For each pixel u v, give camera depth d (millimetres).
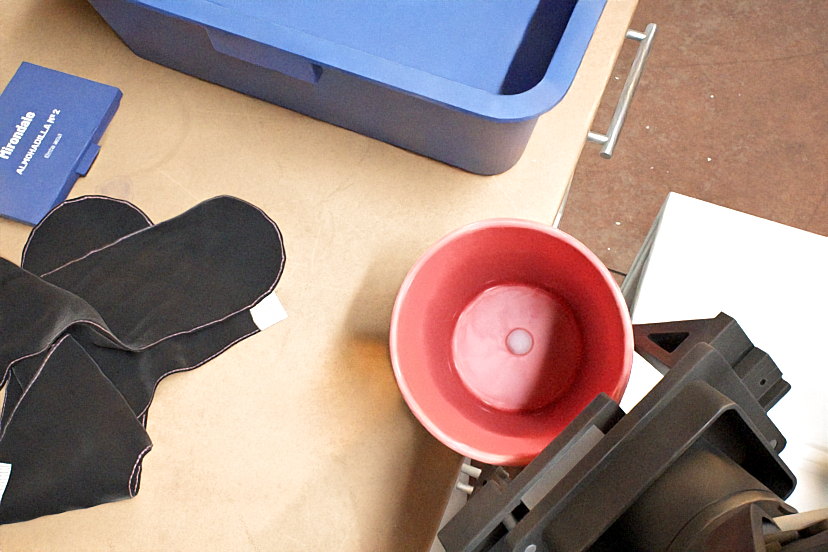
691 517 259
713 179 1535
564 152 537
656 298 599
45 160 536
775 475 311
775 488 309
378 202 529
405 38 576
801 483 542
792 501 538
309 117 558
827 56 1633
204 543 449
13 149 541
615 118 649
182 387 485
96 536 453
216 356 489
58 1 610
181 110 566
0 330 494
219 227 518
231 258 506
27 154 539
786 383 336
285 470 463
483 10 582
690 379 289
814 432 555
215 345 491
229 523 452
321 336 494
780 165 1540
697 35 1670
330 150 547
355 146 547
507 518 305
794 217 1496
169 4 461
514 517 306
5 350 484
